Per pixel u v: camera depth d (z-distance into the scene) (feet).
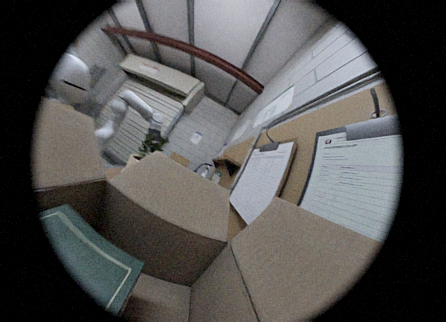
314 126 0.556
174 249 0.315
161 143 1.254
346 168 0.235
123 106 1.007
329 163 0.326
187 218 0.373
